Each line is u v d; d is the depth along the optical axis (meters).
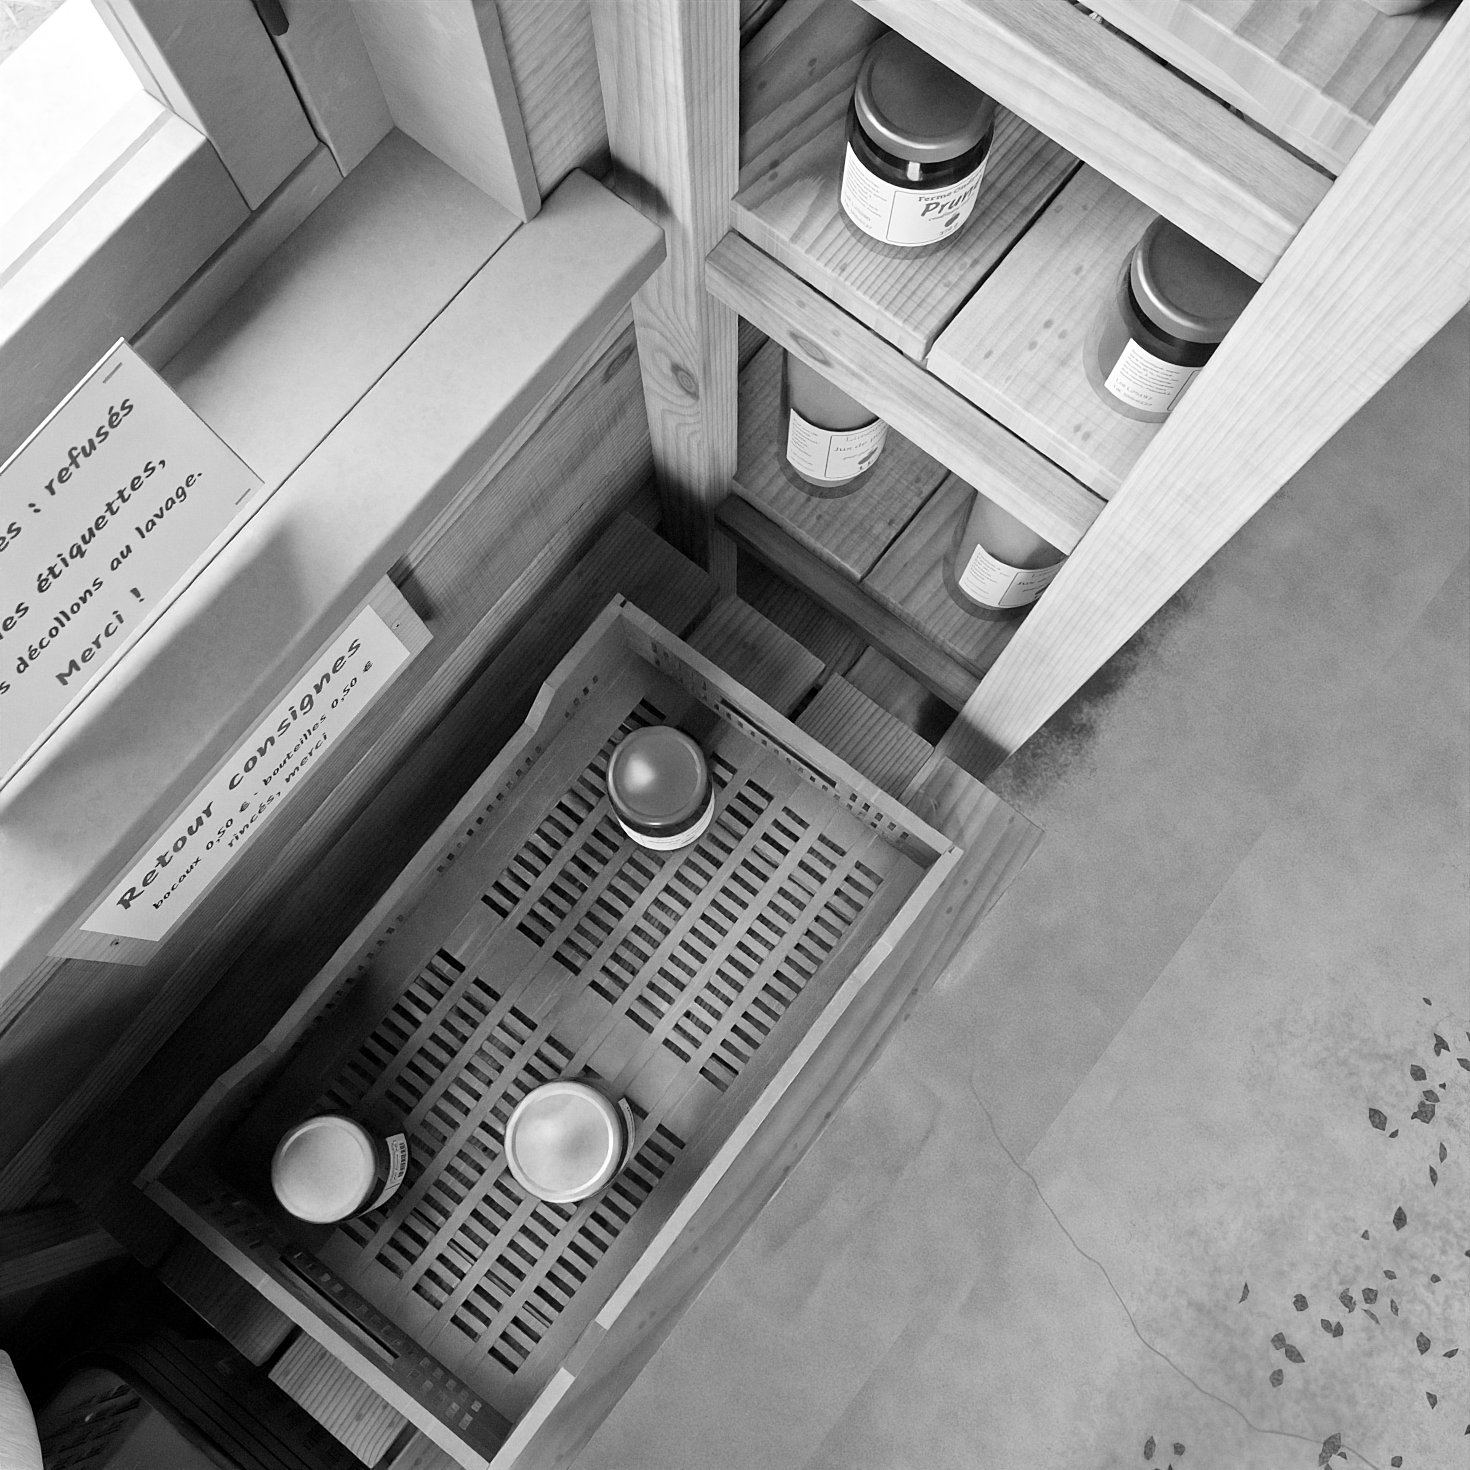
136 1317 1.378
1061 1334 1.523
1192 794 1.646
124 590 0.628
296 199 0.698
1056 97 0.493
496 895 1.048
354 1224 0.999
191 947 0.997
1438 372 1.758
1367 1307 1.532
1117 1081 1.578
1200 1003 1.597
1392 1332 1.527
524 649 1.101
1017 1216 1.548
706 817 0.998
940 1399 1.509
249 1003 1.044
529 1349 0.984
